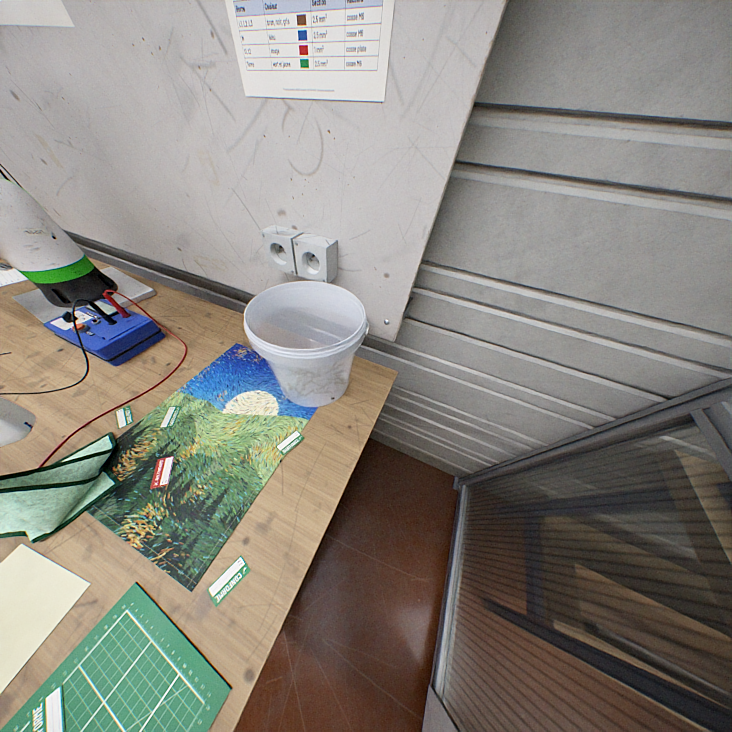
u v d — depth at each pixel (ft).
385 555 3.147
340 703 2.345
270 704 2.315
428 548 3.227
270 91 0.928
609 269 1.125
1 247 1.492
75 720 0.694
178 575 0.916
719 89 0.710
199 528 1.019
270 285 1.809
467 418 2.524
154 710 0.713
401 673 2.494
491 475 2.953
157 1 0.875
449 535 3.342
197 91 1.039
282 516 1.074
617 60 0.743
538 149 0.944
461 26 0.647
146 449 1.228
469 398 2.265
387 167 0.951
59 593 0.867
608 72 0.764
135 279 2.318
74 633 0.809
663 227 0.957
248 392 1.505
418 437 3.384
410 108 0.803
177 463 1.191
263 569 0.949
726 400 1.190
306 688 2.392
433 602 2.873
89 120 1.393
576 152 0.910
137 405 1.403
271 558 0.974
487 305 1.530
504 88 0.871
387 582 2.968
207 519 1.043
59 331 1.528
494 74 0.858
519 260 1.253
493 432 2.545
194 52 0.941
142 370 1.578
